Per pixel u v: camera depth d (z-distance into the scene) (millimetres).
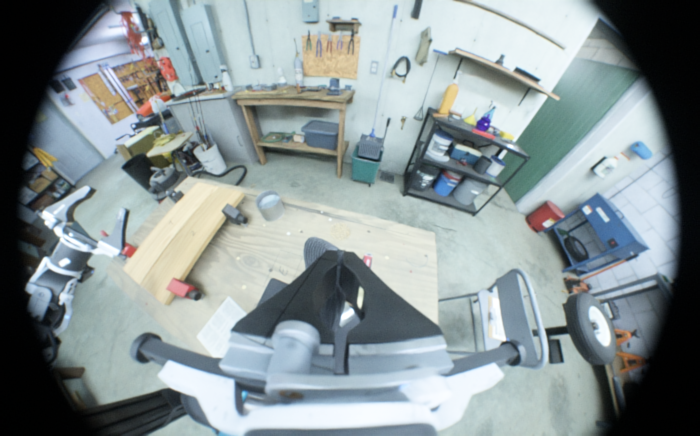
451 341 934
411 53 953
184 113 1398
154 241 382
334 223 568
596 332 393
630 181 742
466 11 607
